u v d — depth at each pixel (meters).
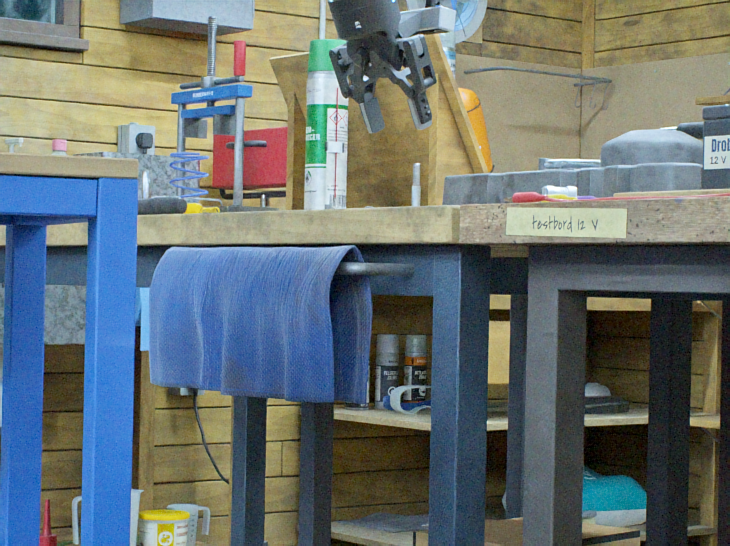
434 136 2.672
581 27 5.501
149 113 4.580
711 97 4.774
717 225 1.407
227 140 4.554
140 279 2.174
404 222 1.717
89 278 1.421
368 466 5.013
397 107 2.779
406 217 1.714
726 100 4.732
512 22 5.329
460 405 1.698
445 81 2.665
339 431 4.952
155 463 4.596
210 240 1.988
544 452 1.628
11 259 1.680
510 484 3.241
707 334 4.982
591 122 5.455
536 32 5.388
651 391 2.351
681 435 2.337
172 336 1.932
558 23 5.442
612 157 2.052
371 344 5.016
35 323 1.685
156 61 4.591
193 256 1.942
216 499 4.710
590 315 5.412
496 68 5.092
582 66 5.496
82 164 1.396
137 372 4.488
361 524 4.824
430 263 1.739
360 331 1.754
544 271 1.634
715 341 4.958
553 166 2.198
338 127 2.706
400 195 2.879
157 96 4.594
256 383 1.816
